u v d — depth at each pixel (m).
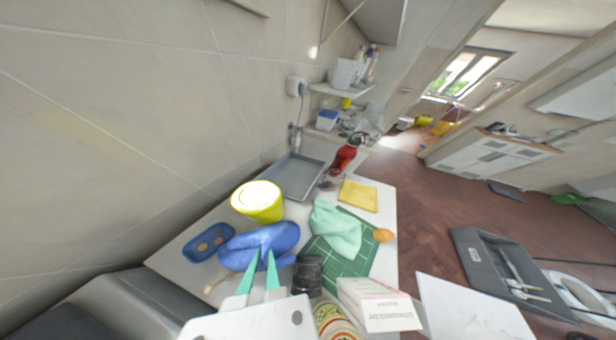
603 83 1.039
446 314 0.362
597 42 0.990
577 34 2.205
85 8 0.122
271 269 0.107
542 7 1.749
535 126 1.489
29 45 0.112
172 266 0.247
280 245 0.183
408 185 1.711
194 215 0.386
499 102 1.462
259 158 0.529
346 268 0.284
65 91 0.135
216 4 0.194
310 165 0.541
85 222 0.198
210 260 0.262
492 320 0.367
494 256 1.102
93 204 0.195
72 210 0.181
